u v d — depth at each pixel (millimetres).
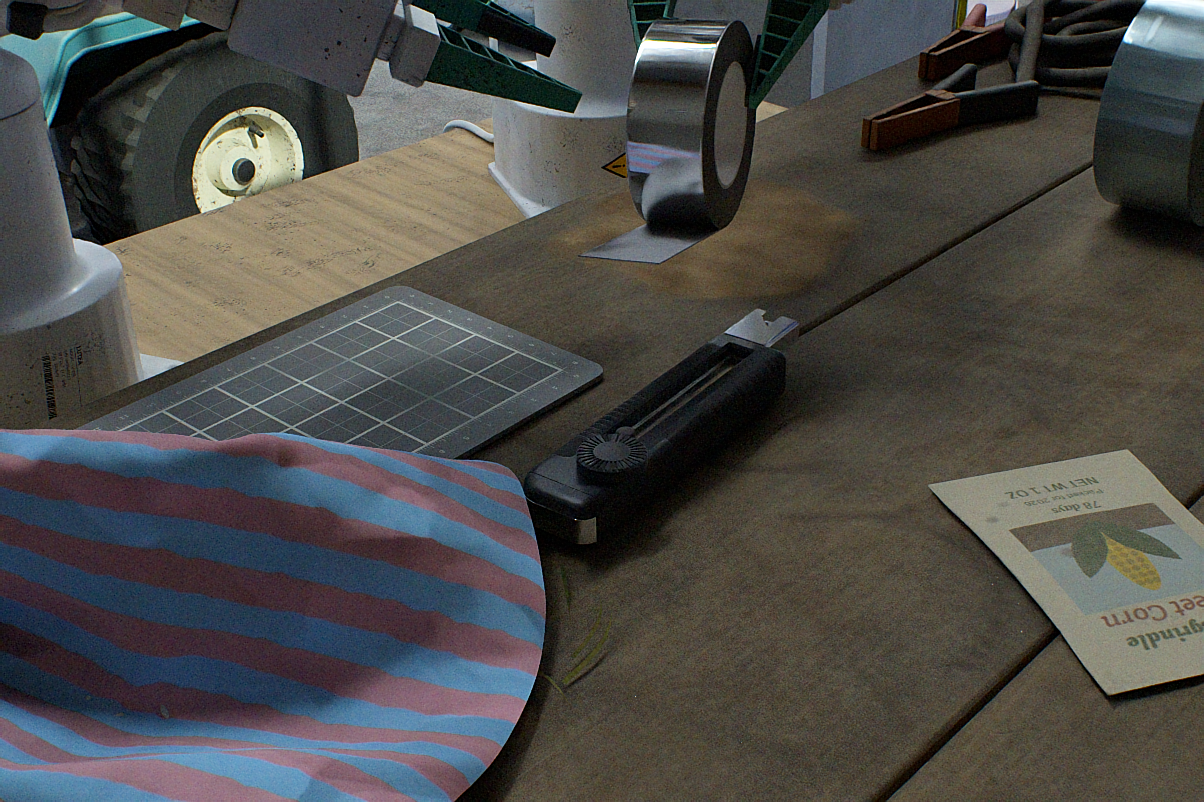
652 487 525
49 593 440
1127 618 465
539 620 458
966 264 704
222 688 440
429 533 451
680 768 419
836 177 803
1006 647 462
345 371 618
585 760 423
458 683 441
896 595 485
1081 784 410
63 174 3260
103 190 2435
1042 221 746
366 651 442
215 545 429
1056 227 740
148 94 2370
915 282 689
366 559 441
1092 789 408
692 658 460
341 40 505
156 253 992
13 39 2287
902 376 612
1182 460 552
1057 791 408
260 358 630
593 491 502
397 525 446
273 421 584
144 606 431
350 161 2701
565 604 485
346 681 441
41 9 537
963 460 555
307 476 436
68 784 371
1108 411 584
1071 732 428
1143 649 454
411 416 585
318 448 445
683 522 524
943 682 448
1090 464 545
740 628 473
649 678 453
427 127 3473
